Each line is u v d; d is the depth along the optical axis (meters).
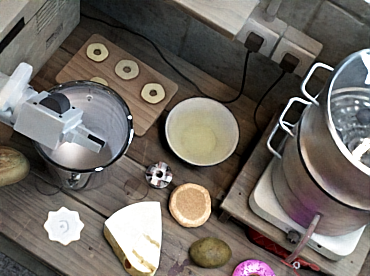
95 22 1.703
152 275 1.434
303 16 1.352
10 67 1.430
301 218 1.311
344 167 1.061
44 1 1.398
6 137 1.538
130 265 1.380
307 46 1.378
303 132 1.170
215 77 1.729
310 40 1.385
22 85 1.050
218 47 1.609
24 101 1.044
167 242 1.495
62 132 1.046
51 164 1.315
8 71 1.432
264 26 1.387
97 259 1.456
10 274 2.190
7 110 1.059
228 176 1.585
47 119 1.043
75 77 1.611
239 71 1.645
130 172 1.550
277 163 1.346
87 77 1.616
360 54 1.111
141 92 1.617
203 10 1.162
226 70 1.674
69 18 1.594
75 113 1.091
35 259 2.075
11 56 1.401
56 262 1.440
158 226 1.404
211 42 1.608
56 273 2.067
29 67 1.042
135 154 1.571
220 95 1.672
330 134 1.043
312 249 1.415
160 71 1.673
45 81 1.613
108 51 1.655
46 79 1.615
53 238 1.451
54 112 1.057
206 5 1.167
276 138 1.510
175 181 1.559
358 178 1.057
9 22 1.299
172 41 1.699
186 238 1.506
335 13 1.295
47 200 1.493
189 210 1.485
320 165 1.121
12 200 1.480
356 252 1.427
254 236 1.521
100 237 1.477
